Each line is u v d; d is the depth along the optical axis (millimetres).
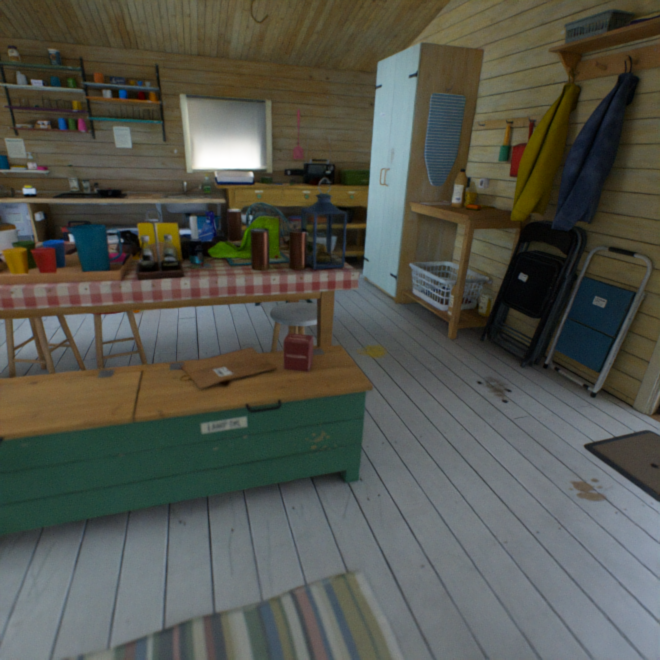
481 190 3311
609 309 2286
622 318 2218
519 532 1482
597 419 2156
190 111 4272
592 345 2367
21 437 1220
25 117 3938
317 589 1252
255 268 1766
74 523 1456
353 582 1277
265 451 1496
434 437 1972
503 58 2968
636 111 2130
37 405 1324
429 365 2658
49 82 3893
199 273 1700
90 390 1416
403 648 1119
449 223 3619
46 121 3895
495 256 3221
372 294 3991
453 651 1117
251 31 3786
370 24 3767
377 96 3725
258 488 1636
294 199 4484
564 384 2486
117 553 1354
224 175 4533
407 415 2133
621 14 2058
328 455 1589
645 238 2140
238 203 4333
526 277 2731
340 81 4612
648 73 2060
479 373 2580
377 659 1083
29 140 4013
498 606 1233
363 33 3904
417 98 3139
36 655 1075
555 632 1170
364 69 4597
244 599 1228
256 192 4343
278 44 4019
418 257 3657
